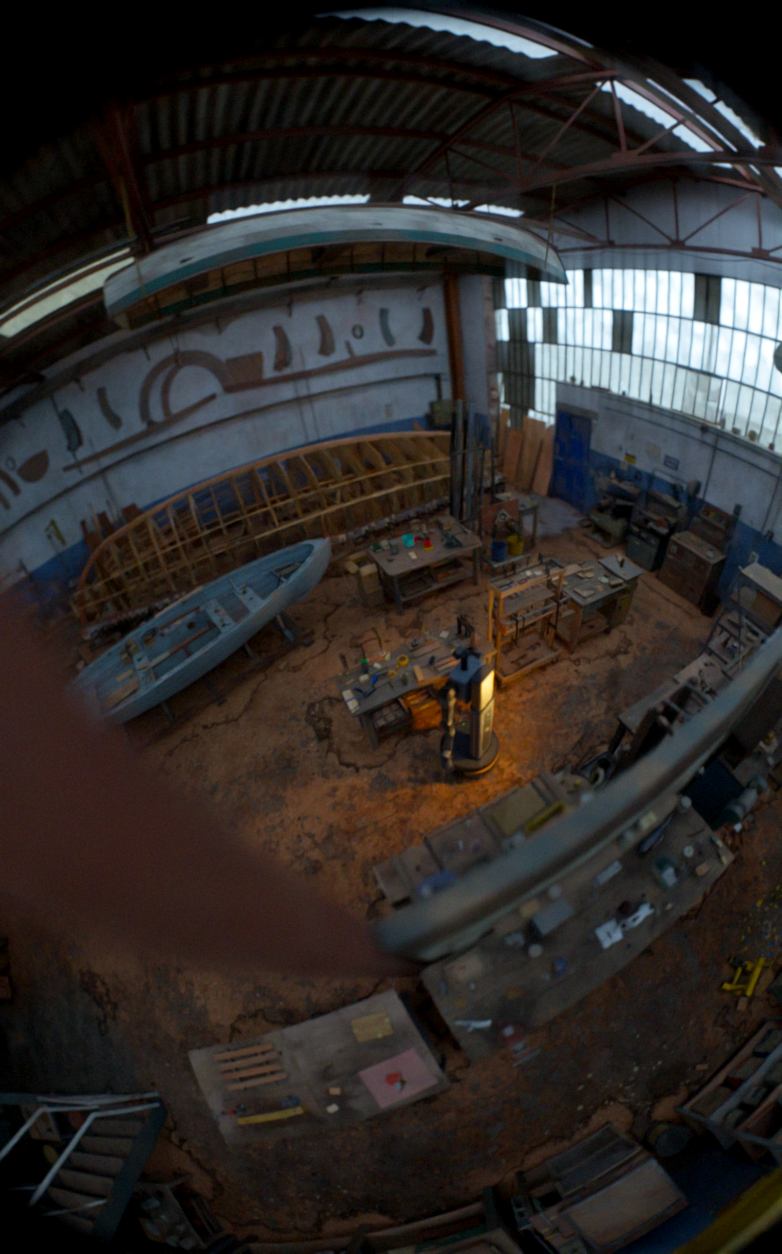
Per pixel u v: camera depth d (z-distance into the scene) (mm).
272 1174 1299
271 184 2156
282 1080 1589
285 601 5271
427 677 3885
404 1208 1113
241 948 414
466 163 2254
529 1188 1137
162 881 254
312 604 6243
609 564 4785
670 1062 1772
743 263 2063
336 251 2057
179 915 285
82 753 225
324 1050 1767
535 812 2444
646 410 4988
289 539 7976
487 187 2815
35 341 2984
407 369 8164
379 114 1171
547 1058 2071
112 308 1329
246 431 7556
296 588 5319
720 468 4350
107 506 6873
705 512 4879
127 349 4831
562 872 1637
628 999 2288
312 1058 1722
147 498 7326
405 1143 1627
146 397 5845
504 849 1838
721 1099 1192
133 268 1210
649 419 5039
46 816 158
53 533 6212
